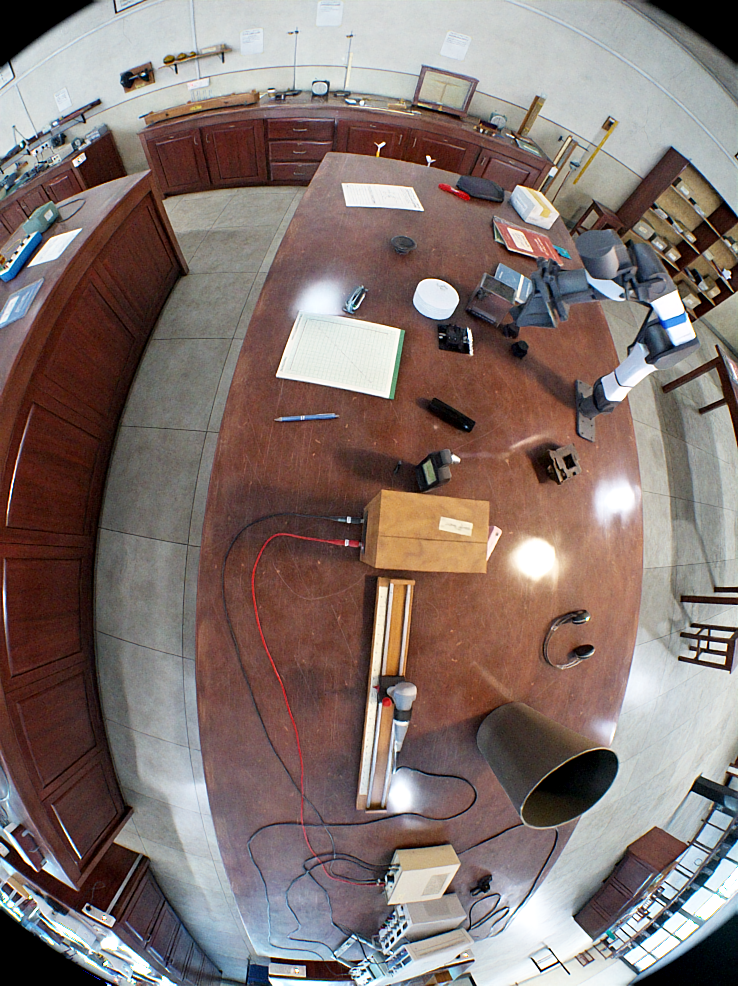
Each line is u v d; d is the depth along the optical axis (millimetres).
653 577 1767
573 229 2294
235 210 1861
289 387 693
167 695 1236
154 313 1494
